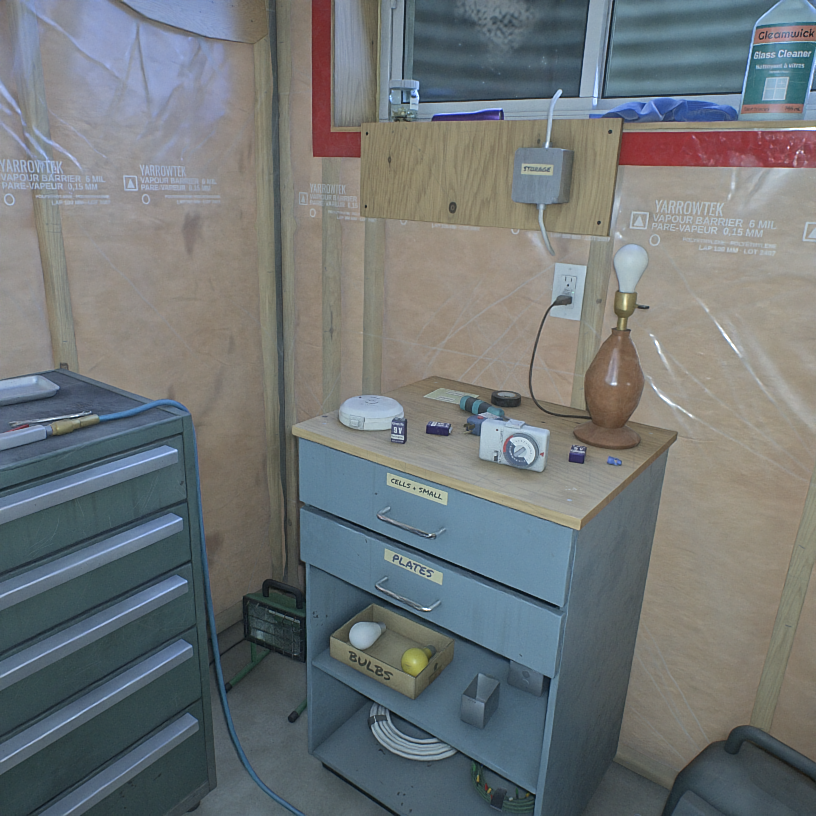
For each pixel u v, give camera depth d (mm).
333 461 1303
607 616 1297
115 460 1136
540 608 1098
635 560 1378
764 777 1195
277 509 2199
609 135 1330
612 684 1457
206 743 1466
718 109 1283
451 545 1177
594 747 1451
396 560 1265
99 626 1143
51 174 1415
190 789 1457
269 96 1816
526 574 1098
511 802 1487
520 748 1309
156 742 1325
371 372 1866
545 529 1056
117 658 1228
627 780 1642
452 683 1471
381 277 1804
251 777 1612
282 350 2226
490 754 1293
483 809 1478
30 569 1058
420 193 1618
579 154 1374
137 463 1133
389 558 1275
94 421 1158
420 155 1593
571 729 1267
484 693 1419
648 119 1297
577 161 1379
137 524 1199
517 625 1133
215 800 1550
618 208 1402
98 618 1161
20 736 1099
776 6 1184
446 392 1577
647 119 1296
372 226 1745
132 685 1226
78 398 1304
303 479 1368
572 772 1345
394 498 1231
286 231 1931
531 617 1112
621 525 1234
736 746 1239
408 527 1176
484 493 1104
